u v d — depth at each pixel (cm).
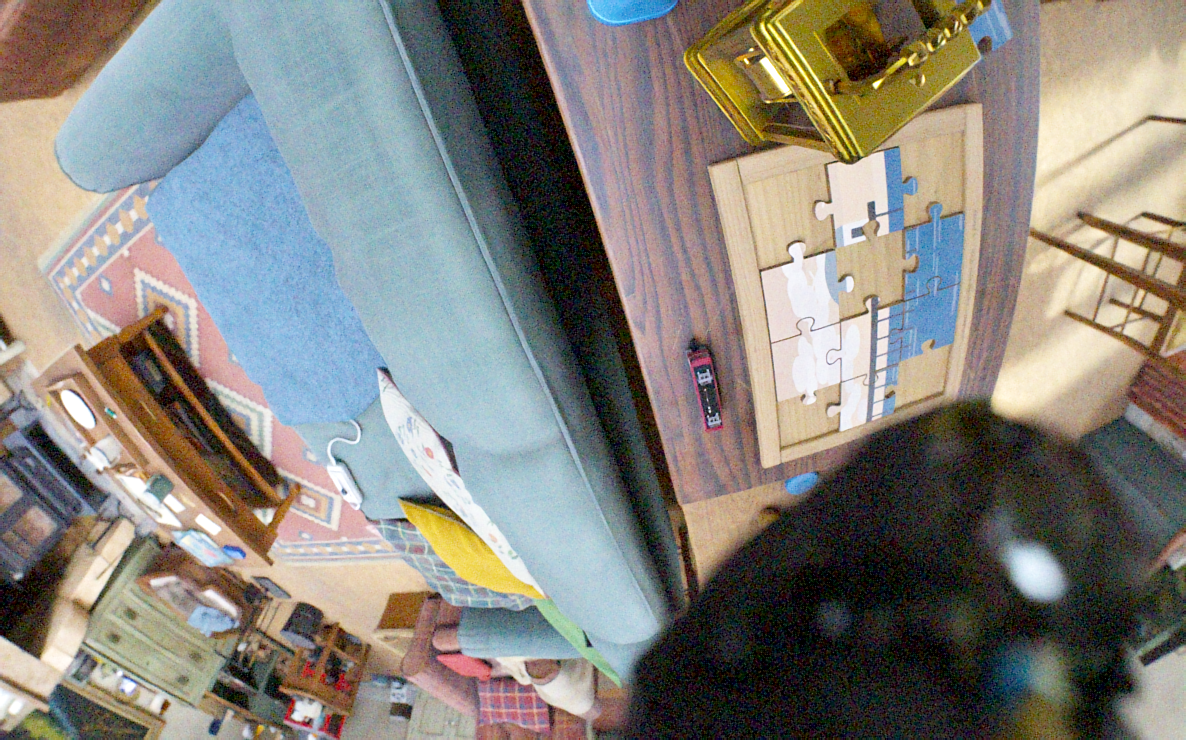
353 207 30.0
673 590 123.6
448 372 37.5
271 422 158.1
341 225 31.4
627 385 113.3
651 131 28.3
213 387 149.9
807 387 38.3
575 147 29.2
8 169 95.9
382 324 37.6
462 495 68.1
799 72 14.5
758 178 28.7
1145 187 90.7
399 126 27.5
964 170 27.0
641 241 32.7
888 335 35.1
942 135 25.6
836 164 27.7
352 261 33.7
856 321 34.5
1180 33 61.9
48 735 131.6
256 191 66.6
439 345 36.1
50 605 152.9
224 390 150.4
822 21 12.9
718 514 62.1
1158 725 107.6
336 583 232.4
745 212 30.1
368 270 33.1
